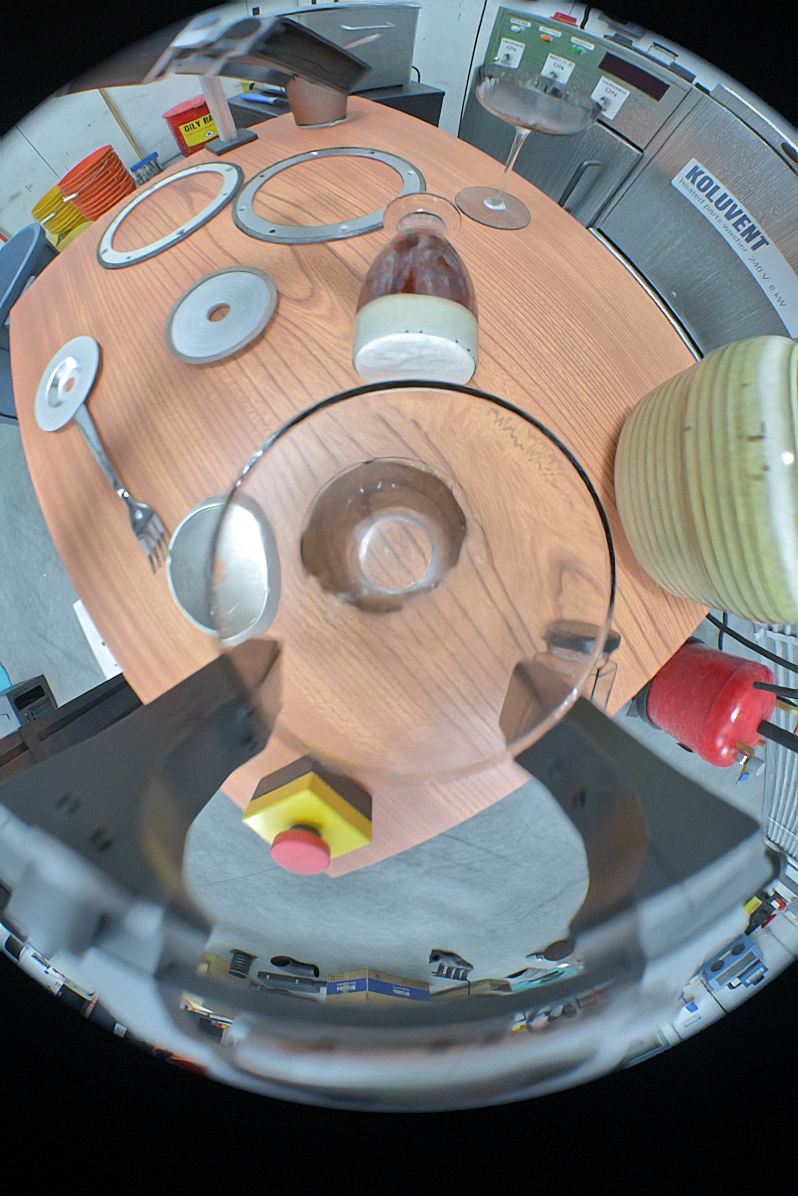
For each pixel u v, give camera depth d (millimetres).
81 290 208
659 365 248
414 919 1007
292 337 229
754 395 96
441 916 1014
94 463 220
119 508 224
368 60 190
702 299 320
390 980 973
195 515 215
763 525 100
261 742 80
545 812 1015
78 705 232
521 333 239
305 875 968
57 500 218
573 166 286
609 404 245
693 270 295
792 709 462
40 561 872
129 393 221
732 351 114
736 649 1056
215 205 211
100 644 445
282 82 68
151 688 229
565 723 74
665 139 132
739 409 104
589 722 73
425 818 246
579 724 73
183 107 411
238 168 209
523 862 1022
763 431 93
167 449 225
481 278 236
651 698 860
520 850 1017
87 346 204
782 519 91
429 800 245
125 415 221
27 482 856
